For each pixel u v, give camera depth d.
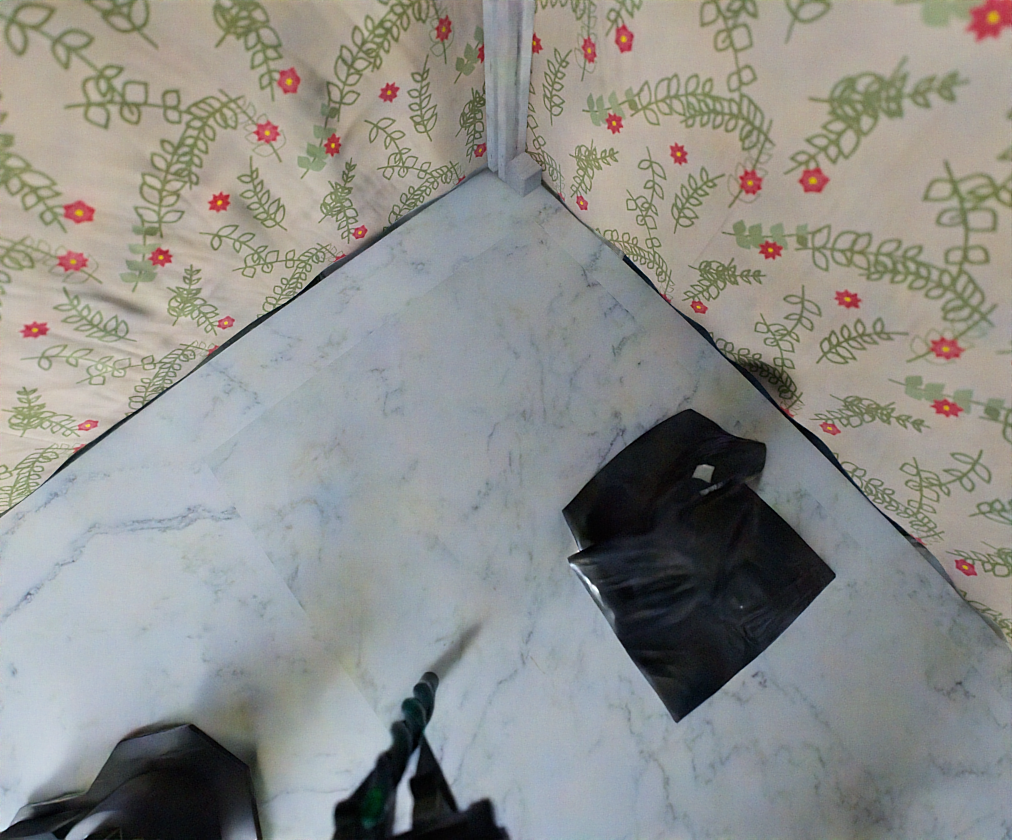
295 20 0.346
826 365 0.448
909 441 0.425
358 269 0.607
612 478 0.520
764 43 0.302
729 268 0.469
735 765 0.445
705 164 0.409
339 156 0.476
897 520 0.501
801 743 0.448
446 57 0.464
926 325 0.339
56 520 0.527
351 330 0.584
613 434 0.538
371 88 0.441
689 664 0.458
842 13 0.254
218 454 0.542
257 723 0.467
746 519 0.501
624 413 0.545
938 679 0.459
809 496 0.514
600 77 0.432
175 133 0.352
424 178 0.591
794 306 0.430
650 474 0.523
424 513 0.519
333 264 0.765
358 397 0.557
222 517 0.525
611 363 0.561
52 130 0.294
